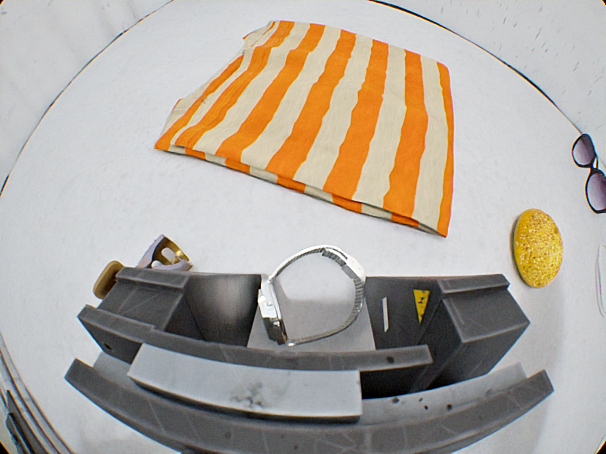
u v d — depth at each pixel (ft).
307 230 0.548
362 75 0.672
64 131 0.727
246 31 0.862
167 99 0.713
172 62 0.805
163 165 0.615
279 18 0.905
